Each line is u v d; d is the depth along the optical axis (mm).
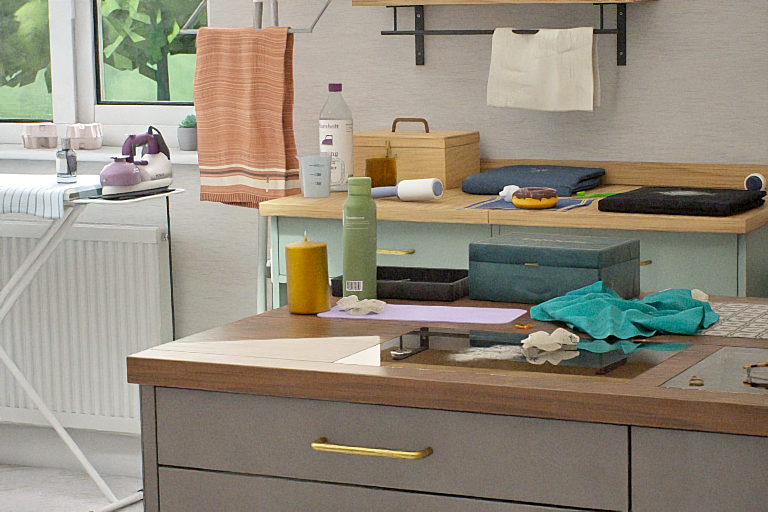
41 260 5494
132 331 5674
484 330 3004
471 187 4877
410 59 5288
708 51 4934
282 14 5437
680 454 2521
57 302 5776
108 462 5863
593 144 5097
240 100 5186
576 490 2589
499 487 2637
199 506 2847
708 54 4935
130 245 5638
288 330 3035
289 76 5163
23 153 5828
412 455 2644
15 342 5864
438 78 5260
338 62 5382
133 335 5674
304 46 5420
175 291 5705
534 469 2611
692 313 2953
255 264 5578
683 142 4993
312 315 3166
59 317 5783
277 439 2776
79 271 5729
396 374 2680
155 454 2868
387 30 5306
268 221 5541
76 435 5900
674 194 4493
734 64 4910
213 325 5664
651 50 4997
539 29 4957
